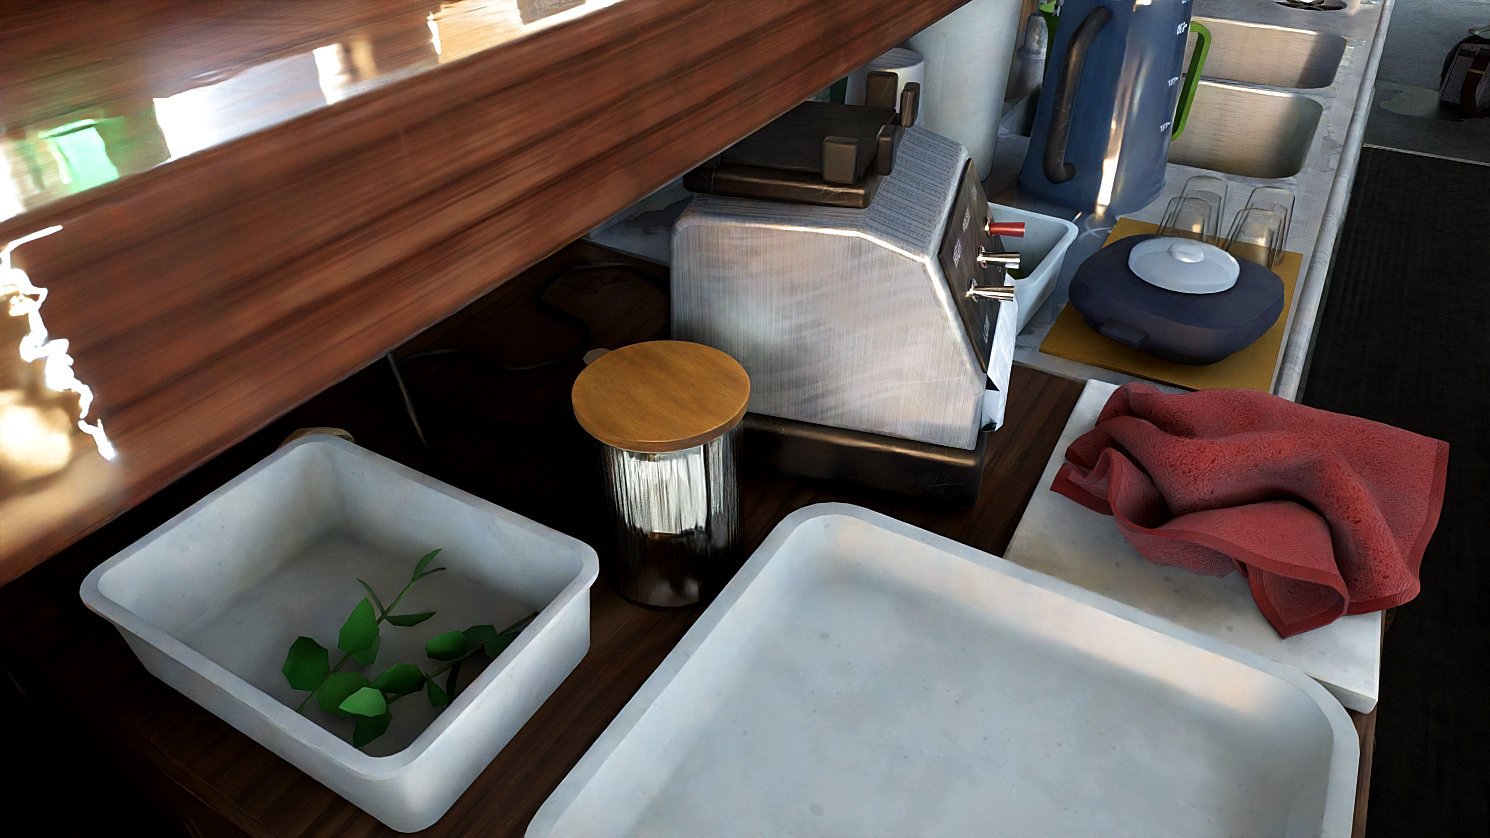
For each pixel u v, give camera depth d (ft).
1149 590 1.802
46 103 0.797
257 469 1.846
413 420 2.048
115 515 0.653
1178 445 1.837
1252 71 5.243
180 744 1.604
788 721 1.615
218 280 0.664
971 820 1.469
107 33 0.970
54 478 0.609
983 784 1.518
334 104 0.713
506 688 1.515
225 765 1.572
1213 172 3.508
